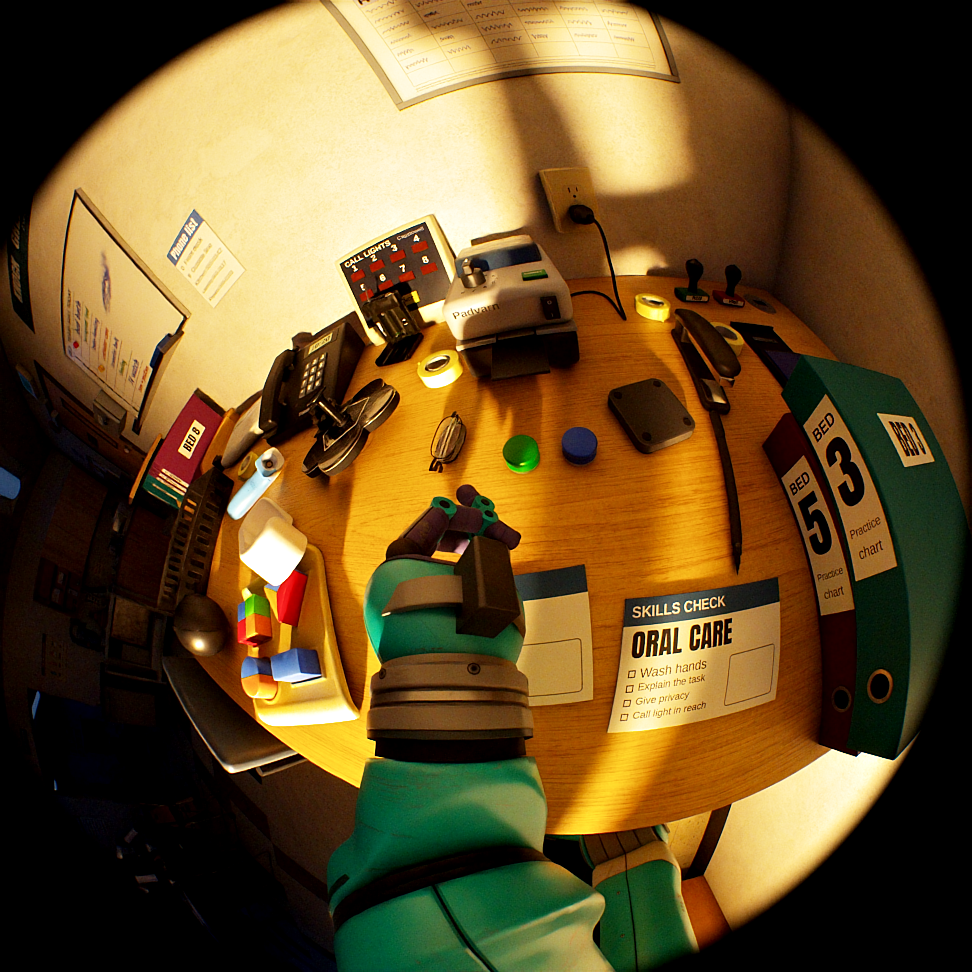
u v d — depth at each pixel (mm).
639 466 195
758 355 169
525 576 192
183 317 341
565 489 212
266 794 640
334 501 303
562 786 103
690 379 204
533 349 227
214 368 536
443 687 67
